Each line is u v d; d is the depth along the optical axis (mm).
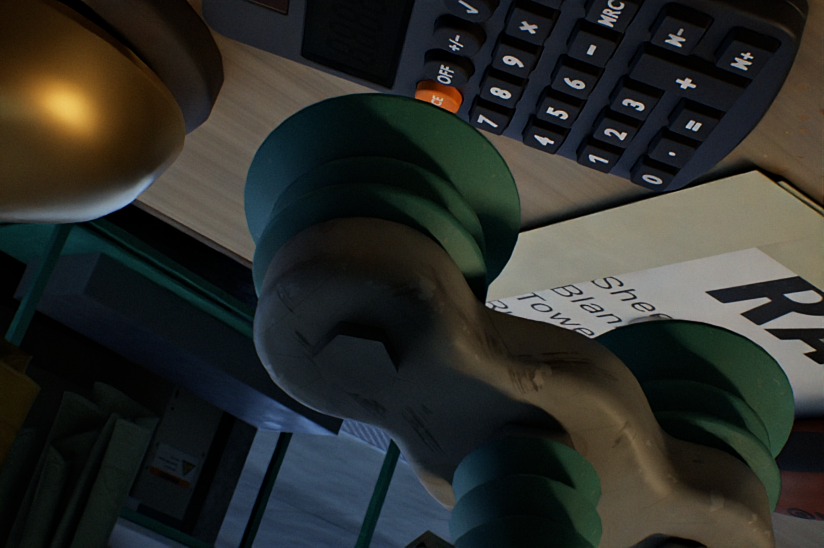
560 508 138
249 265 396
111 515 1580
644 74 215
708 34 203
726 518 154
